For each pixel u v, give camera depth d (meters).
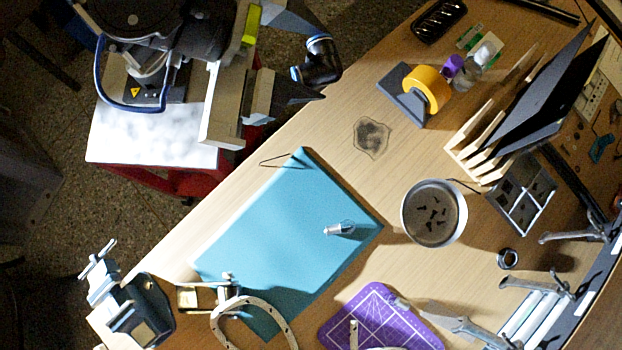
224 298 0.511
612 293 0.202
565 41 0.650
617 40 0.654
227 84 0.279
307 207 0.576
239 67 0.286
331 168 0.592
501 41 0.633
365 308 0.542
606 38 0.383
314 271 0.555
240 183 0.587
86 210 1.335
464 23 0.651
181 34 0.248
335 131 0.604
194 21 0.246
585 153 0.595
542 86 0.433
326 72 0.330
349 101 0.615
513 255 0.550
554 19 0.662
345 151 0.597
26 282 0.919
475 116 0.524
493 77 0.626
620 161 0.592
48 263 1.283
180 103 0.700
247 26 0.266
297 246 0.563
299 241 0.564
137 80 0.654
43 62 1.146
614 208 0.559
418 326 0.535
